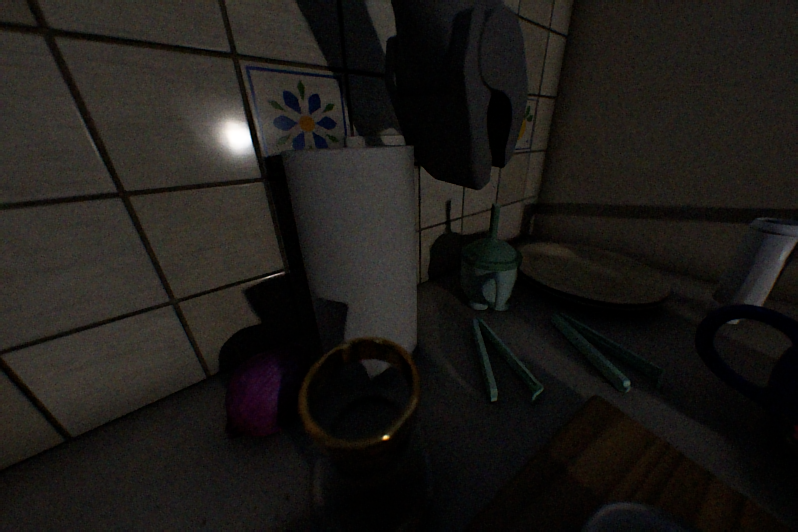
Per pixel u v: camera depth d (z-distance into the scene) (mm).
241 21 200
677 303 348
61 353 194
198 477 185
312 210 176
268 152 237
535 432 204
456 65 145
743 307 192
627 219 461
